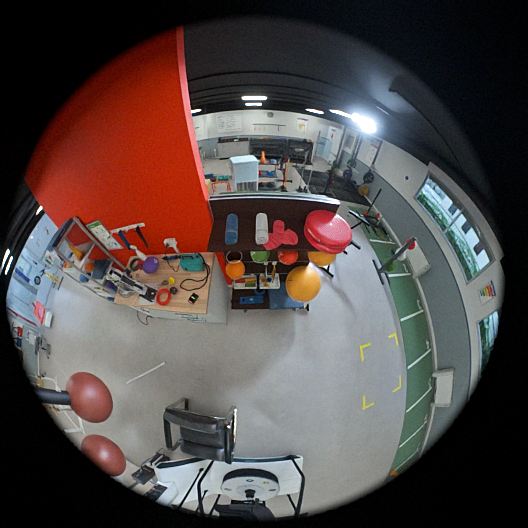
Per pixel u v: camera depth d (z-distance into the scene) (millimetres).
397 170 2138
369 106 952
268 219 1052
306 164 5175
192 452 594
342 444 754
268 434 1037
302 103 3040
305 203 931
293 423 1113
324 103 2149
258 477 438
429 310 1596
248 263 1625
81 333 1447
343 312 1912
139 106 259
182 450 587
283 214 1028
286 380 1463
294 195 928
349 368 1455
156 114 342
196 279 1224
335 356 1579
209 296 1193
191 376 1464
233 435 1016
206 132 4447
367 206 3579
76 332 1415
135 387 1222
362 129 2748
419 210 1812
